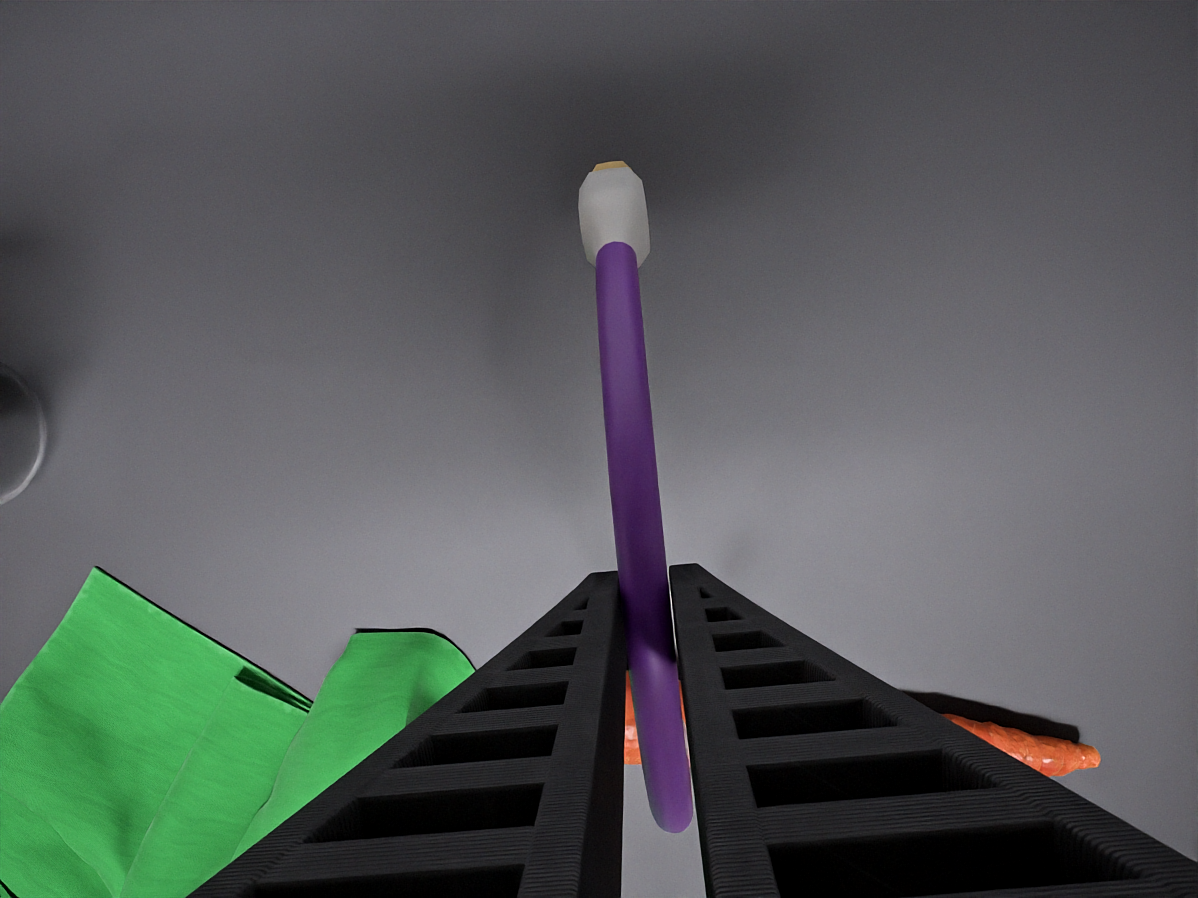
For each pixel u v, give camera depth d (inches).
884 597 10.33
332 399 10.47
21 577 10.90
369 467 10.52
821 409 10.16
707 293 10.10
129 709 10.89
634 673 4.07
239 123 10.21
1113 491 10.06
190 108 10.23
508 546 10.52
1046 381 9.99
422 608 10.65
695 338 10.16
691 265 10.08
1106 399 9.97
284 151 10.21
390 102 10.09
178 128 10.26
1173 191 9.71
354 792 2.16
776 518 10.31
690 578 4.03
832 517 10.27
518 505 10.46
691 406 10.24
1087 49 9.62
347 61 10.07
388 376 10.40
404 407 10.43
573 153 10.03
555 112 10.00
